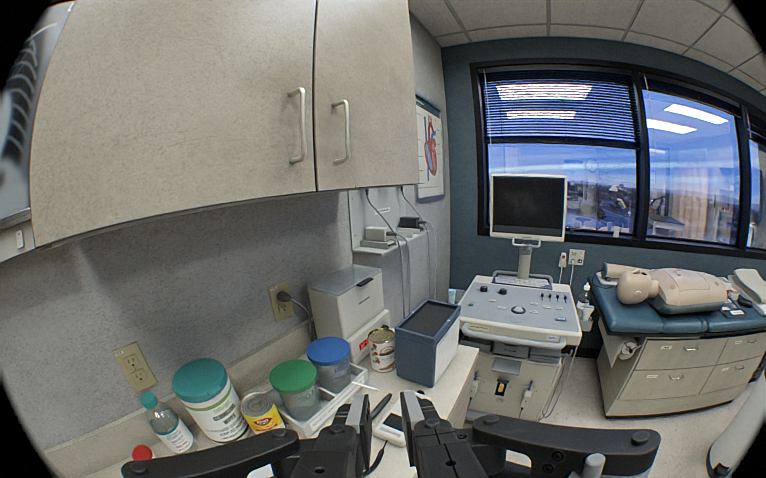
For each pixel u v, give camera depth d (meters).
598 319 1.480
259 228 0.600
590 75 1.184
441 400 0.527
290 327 0.702
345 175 0.432
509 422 0.059
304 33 0.300
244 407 0.381
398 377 0.622
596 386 1.225
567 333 0.766
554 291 1.109
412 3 1.062
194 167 0.211
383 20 0.474
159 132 0.168
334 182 0.410
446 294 2.048
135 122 0.141
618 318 0.846
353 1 0.374
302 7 0.280
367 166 0.486
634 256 1.268
